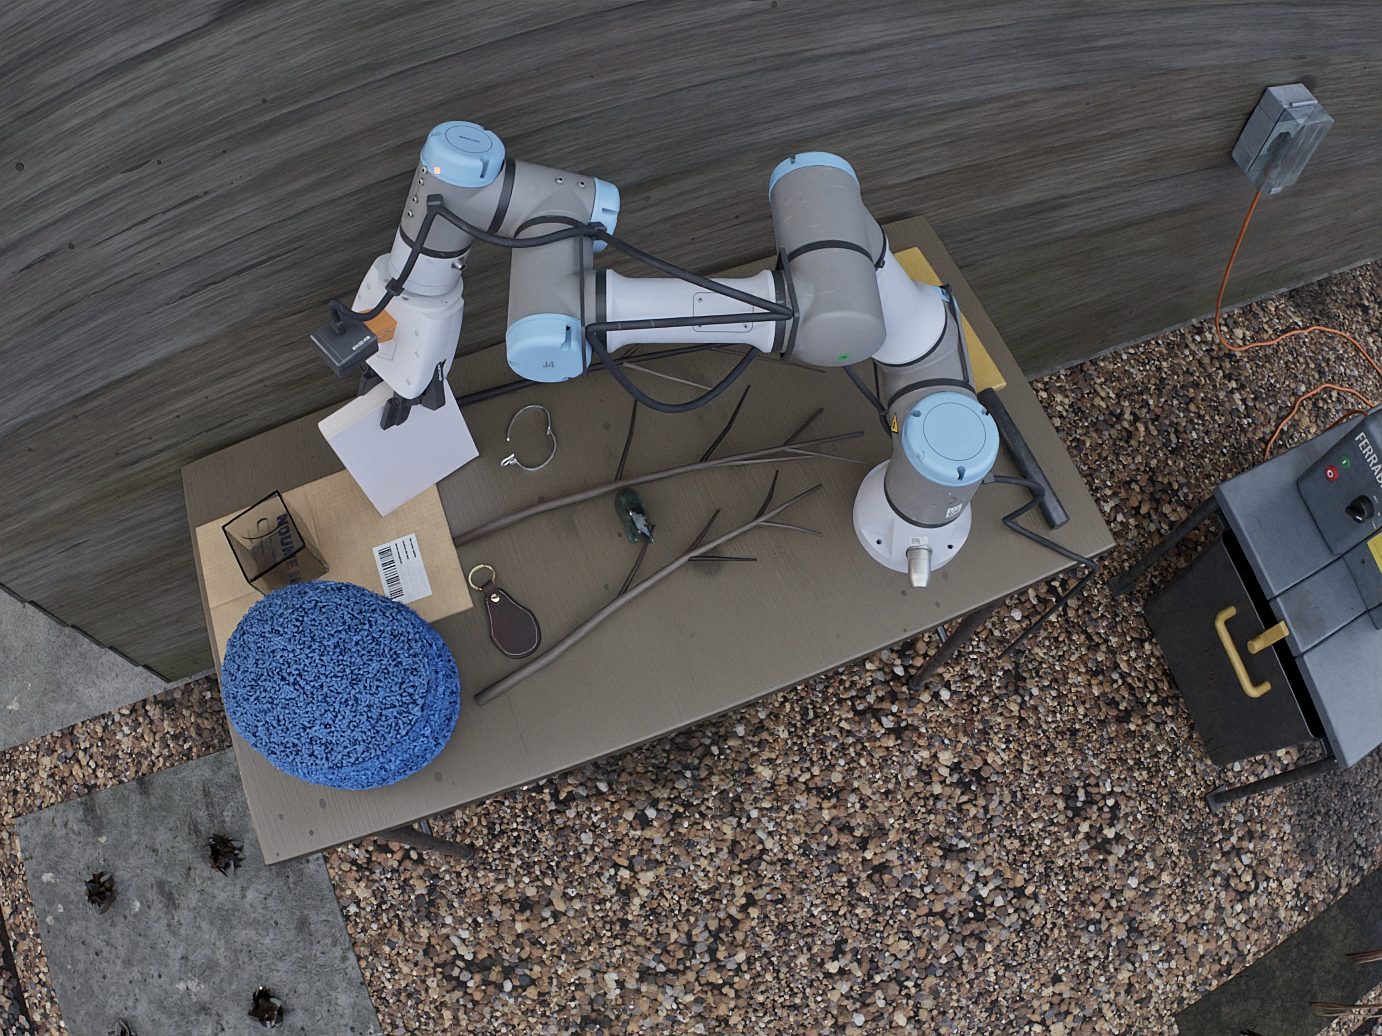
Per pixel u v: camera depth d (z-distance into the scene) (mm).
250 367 1031
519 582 1039
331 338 766
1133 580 1703
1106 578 1770
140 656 1562
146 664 1611
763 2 829
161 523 1231
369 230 923
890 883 1577
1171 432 1885
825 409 1107
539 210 722
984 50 980
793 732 1684
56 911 1552
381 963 1540
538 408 1115
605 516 1064
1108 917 1528
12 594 1208
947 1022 1476
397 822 944
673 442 1095
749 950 1542
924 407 873
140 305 871
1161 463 1859
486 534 1050
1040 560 1031
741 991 1515
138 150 701
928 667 1568
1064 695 1688
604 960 1542
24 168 654
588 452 1094
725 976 1526
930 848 1596
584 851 1614
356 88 759
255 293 930
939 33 928
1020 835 1596
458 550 1054
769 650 1004
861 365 1128
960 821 1612
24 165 652
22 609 1800
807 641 1006
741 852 1607
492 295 1092
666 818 1633
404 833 1218
